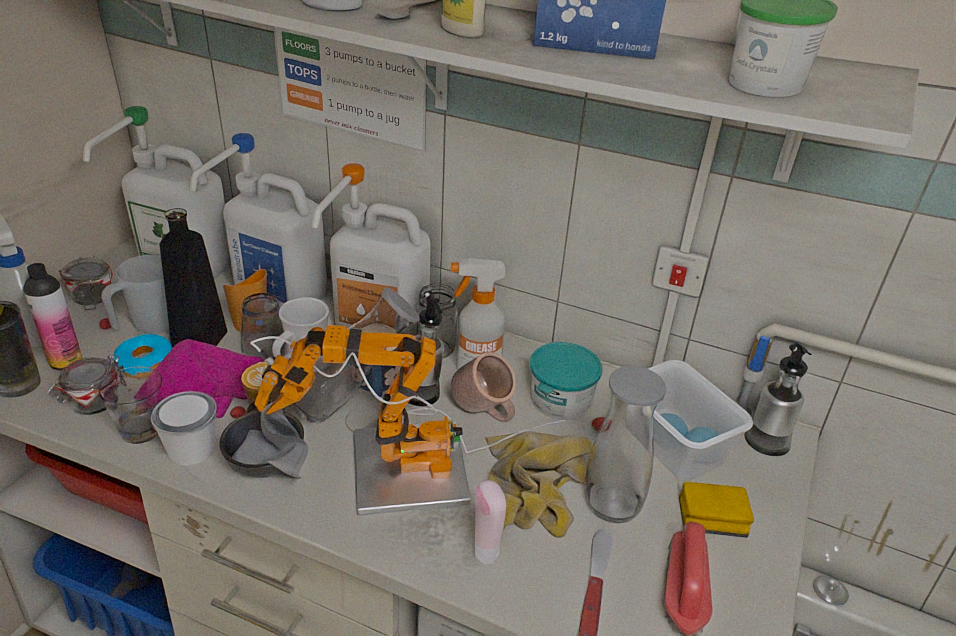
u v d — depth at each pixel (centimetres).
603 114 135.2
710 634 115.5
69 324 149.8
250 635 153.3
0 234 144.9
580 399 145.2
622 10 113.4
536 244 153.8
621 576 122.0
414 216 150.7
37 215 168.4
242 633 154.2
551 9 115.5
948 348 132.7
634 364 159.0
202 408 133.9
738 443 145.4
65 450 139.6
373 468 134.7
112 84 176.3
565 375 145.1
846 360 140.5
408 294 154.7
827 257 132.5
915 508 150.4
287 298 166.7
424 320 140.5
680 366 146.8
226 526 137.0
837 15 115.6
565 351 150.6
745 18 103.8
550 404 146.3
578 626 115.2
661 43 121.7
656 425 137.7
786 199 130.2
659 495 134.8
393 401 124.8
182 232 146.7
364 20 124.6
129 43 169.6
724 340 147.9
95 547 167.0
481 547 120.4
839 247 130.9
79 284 163.8
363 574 122.7
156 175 167.5
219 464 136.1
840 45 117.3
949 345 132.4
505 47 118.0
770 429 140.8
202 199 167.7
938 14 111.3
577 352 150.5
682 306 147.9
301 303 154.6
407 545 124.5
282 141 166.5
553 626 115.0
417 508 129.7
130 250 186.5
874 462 148.8
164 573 154.5
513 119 142.3
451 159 151.8
